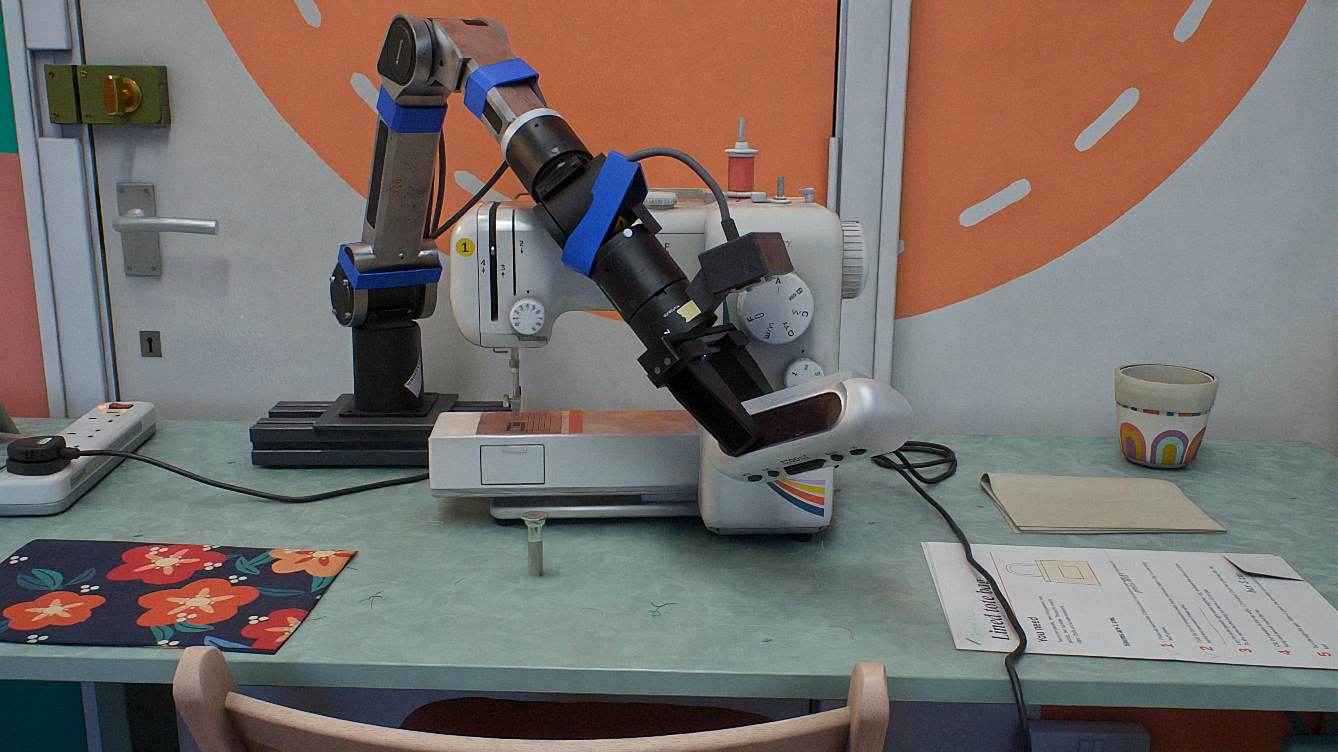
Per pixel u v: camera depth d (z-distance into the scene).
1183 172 1.365
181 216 1.417
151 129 1.394
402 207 1.190
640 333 0.917
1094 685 0.823
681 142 1.379
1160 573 1.001
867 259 1.054
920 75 1.349
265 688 1.558
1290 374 1.415
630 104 1.370
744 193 1.080
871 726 0.747
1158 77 1.341
